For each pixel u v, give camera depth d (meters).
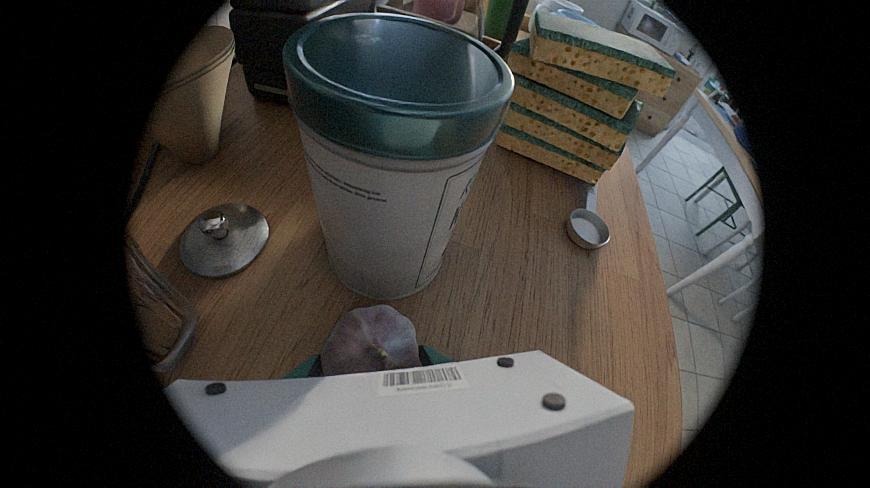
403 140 0.090
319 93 0.082
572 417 0.061
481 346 0.199
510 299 0.226
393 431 0.059
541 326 0.218
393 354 0.146
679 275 1.591
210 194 0.220
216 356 0.157
